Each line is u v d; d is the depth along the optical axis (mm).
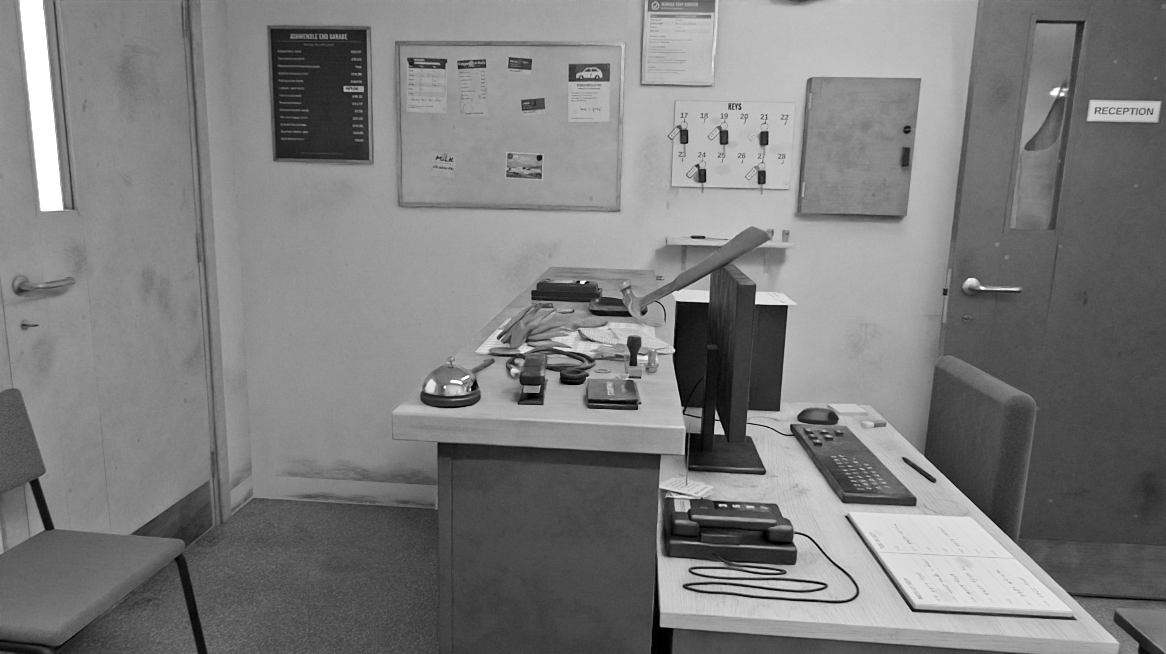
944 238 2760
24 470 1795
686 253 2848
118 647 2166
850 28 2660
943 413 1811
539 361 1141
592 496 1039
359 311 3007
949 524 1340
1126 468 2466
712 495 1469
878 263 2796
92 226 2186
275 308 3036
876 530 1310
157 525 2546
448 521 1065
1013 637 1028
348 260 2973
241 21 2843
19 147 1917
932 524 1339
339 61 2825
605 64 2741
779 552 1198
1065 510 2506
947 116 2684
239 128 2917
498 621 1087
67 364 2111
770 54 2699
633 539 1045
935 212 2746
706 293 2080
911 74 2669
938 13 2626
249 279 3024
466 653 1100
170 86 2522
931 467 1646
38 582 1636
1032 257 2368
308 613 2359
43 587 1617
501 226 2896
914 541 1272
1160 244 2333
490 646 1095
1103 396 2430
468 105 2813
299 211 2955
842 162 2677
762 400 2027
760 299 1993
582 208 2841
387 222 2932
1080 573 2540
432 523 2997
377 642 2220
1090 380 2424
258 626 2284
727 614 1062
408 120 2844
